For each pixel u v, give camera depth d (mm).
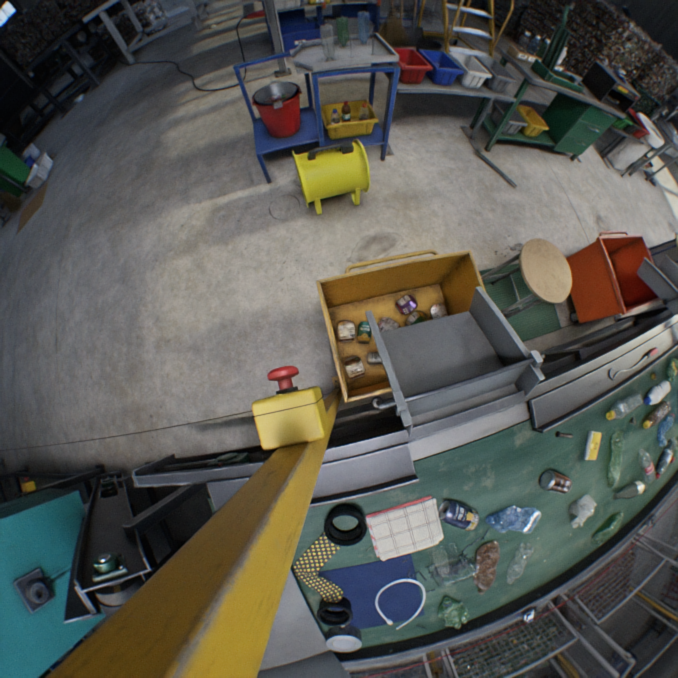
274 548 110
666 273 929
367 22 1721
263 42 1989
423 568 647
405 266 1084
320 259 1628
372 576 641
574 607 982
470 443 691
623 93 730
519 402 691
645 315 1285
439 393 641
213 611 51
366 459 657
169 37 2196
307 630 567
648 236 1725
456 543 656
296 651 522
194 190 1694
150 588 56
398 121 1772
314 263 1625
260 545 98
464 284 1189
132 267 1627
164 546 1406
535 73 915
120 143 1800
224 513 126
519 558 644
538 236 1668
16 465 1401
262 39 2004
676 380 708
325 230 1649
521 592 623
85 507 944
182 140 1765
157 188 1705
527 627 1143
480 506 670
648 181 1847
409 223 1659
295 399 284
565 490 609
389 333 926
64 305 1598
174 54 2048
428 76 1118
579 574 568
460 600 628
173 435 1505
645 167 1615
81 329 1575
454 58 997
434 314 1439
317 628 582
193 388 1539
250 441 1509
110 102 1945
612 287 1112
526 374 670
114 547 485
